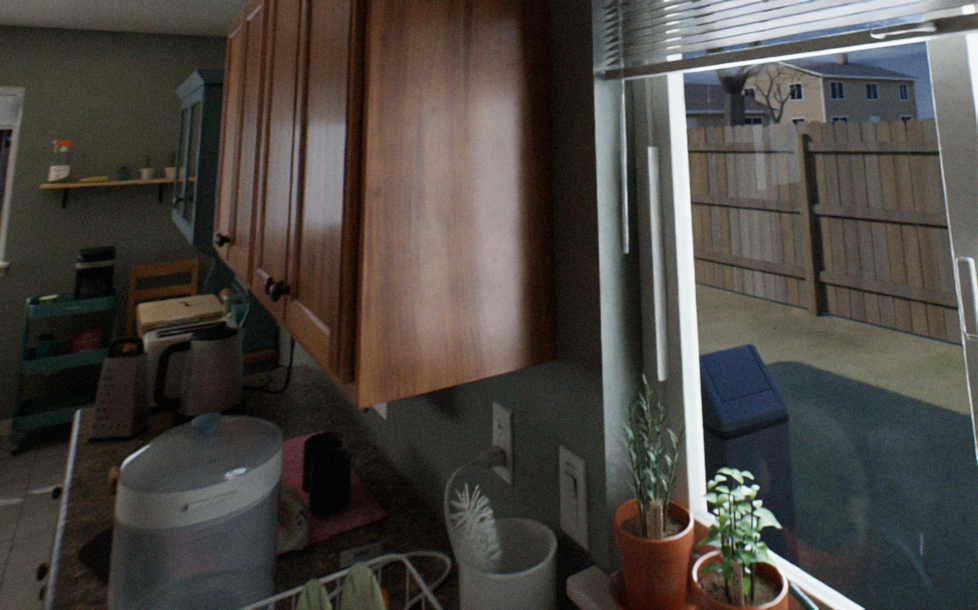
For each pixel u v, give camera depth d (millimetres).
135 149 4529
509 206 1036
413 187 957
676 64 883
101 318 4281
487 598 879
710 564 733
